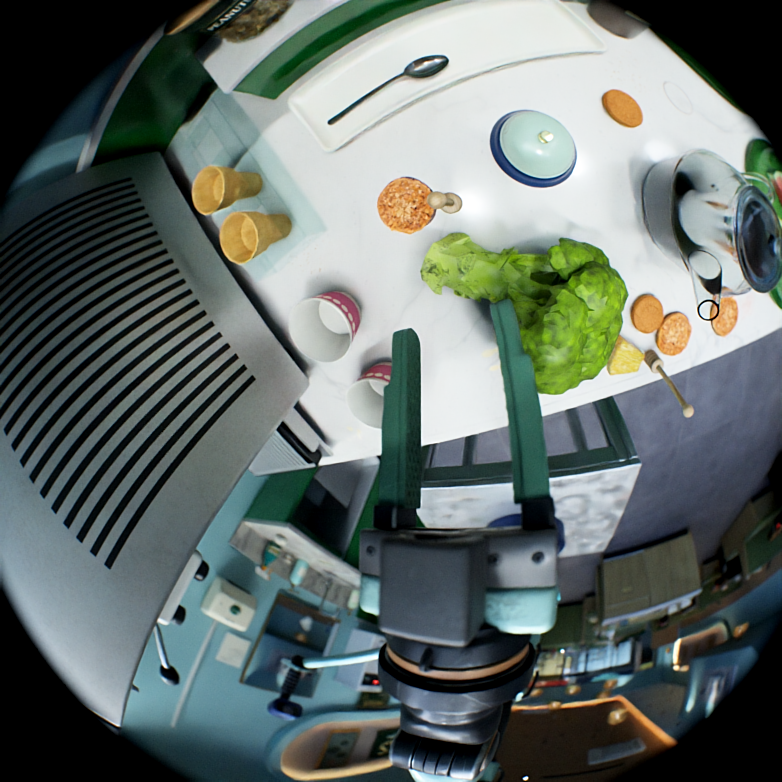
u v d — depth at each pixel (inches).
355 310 11.92
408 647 2.82
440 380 14.05
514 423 4.24
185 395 8.55
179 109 5.48
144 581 4.83
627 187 6.12
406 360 5.83
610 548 84.78
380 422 14.33
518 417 4.21
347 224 10.28
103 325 5.74
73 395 4.46
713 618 66.13
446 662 2.48
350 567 50.34
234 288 11.52
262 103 6.64
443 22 3.20
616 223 7.24
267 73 4.48
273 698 33.41
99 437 5.18
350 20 2.90
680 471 52.35
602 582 82.65
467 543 2.82
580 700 163.86
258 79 4.58
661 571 62.26
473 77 5.18
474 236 9.47
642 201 6.17
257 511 51.49
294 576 53.75
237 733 18.56
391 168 8.44
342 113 6.90
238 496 53.67
